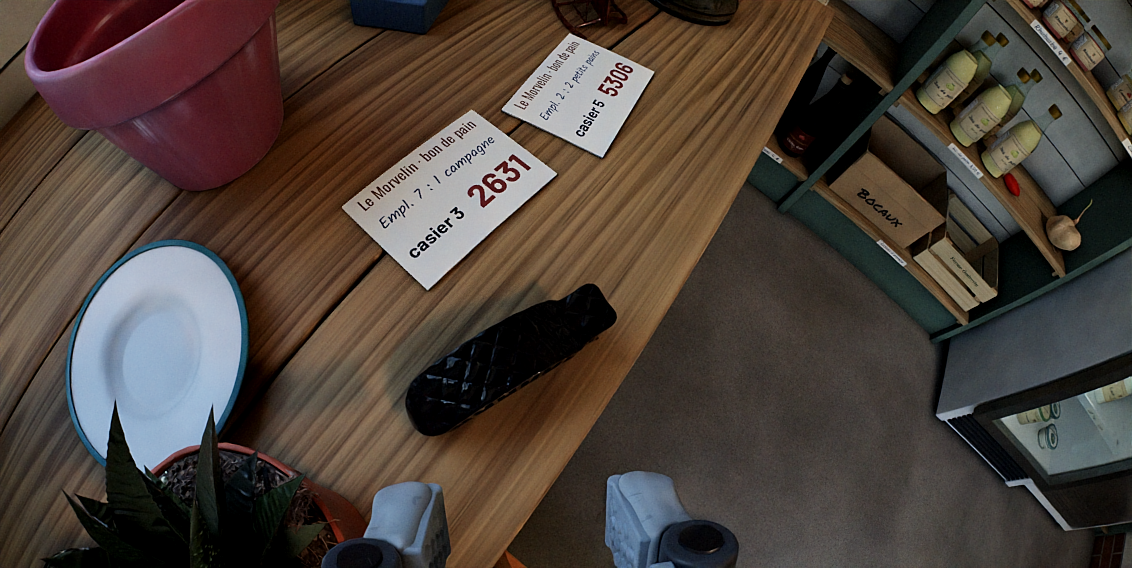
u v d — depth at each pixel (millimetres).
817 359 1296
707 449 1134
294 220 227
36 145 204
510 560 836
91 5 136
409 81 277
